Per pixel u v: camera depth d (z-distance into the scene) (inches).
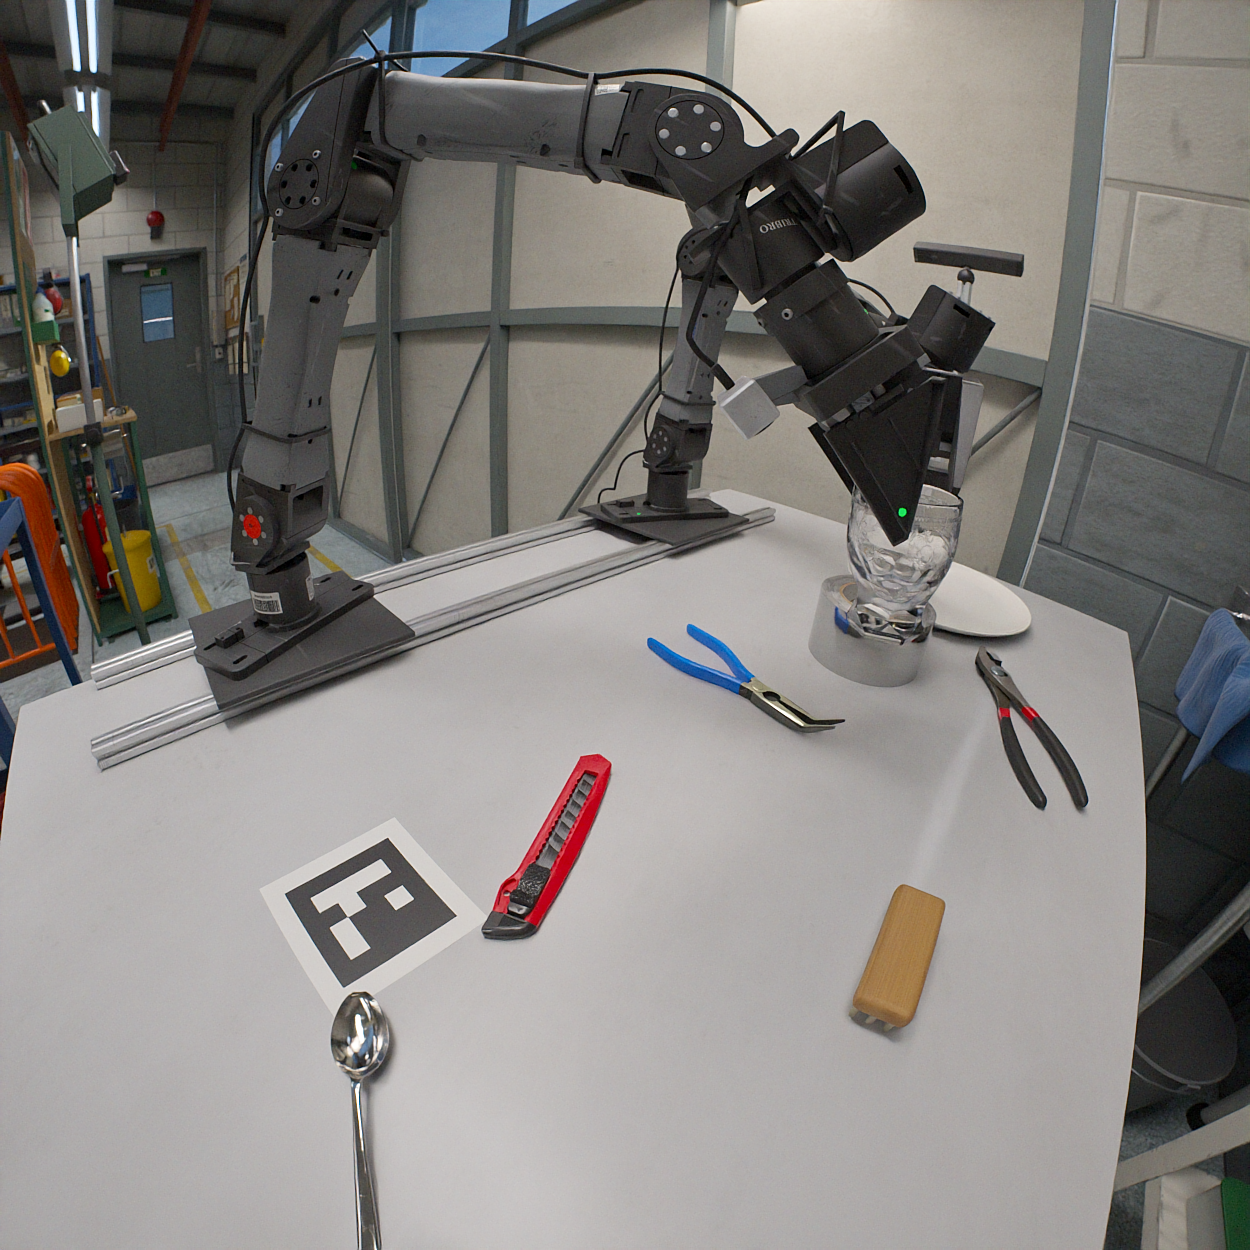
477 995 9.16
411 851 12.16
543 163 10.97
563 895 11.53
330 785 13.70
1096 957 9.05
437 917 10.65
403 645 19.80
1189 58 13.30
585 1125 7.05
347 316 86.90
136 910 8.99
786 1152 6.55
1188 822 25.92
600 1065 8.10
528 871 11.56
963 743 16.67
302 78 77.47
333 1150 5.97
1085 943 9.46
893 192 9.06
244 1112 6.11
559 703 17.88
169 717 13.95
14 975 6.58
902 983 8.43
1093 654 22.81
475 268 64.16
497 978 9.55
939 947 10.09
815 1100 7.37
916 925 9.59
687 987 9.63
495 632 21.64
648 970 9.96
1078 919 10.11
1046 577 30.63
